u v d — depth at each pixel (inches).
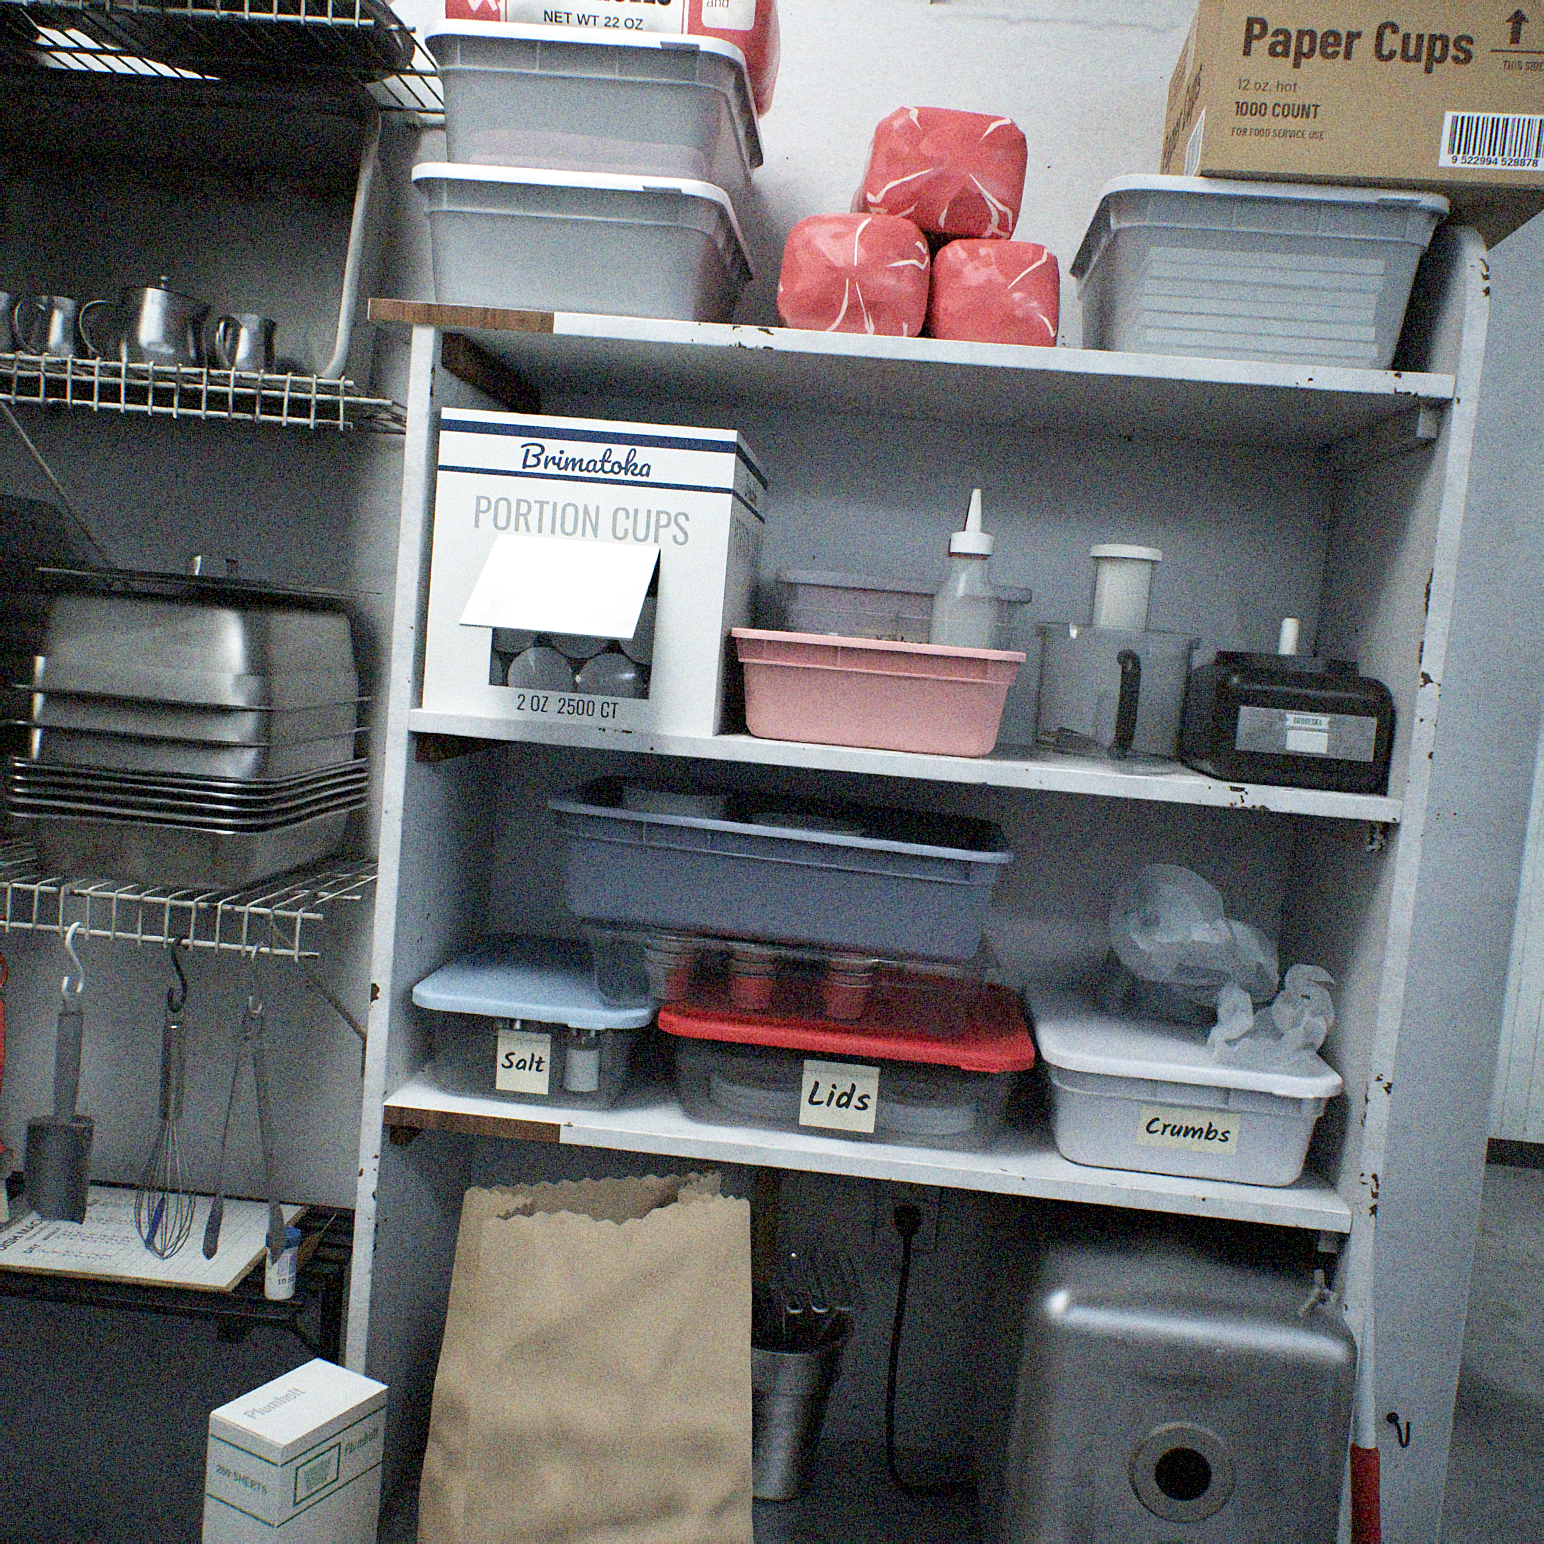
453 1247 67.76
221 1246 64.24
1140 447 64.47
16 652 63.17
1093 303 64.54
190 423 68.15
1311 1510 48.73
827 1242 68.75
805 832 54.24
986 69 64.14
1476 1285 176.98
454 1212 67.35
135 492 68.61
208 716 56.08
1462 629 64.37
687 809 65.87
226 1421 44.69
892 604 60.82
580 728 53.90
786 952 67.45
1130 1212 56.59
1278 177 50.38
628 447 53.44
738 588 58.09
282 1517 43.96
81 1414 72.38
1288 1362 48.41
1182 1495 49.12
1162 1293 49.68
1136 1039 57.72
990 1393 57.05
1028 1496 49.67
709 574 53.57
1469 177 49.59
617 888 55.80
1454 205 51.76
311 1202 70.61
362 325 62.93
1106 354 51.40
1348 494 61.69
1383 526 56.77
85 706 56.36
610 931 68.03
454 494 54.08
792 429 65.60
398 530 67.76
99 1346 72.04
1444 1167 66.23
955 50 64.19
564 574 52.18
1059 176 64.25
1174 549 64.69
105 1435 72.37
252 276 66.17
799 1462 63.76
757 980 56.58
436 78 66.04
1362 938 54.73
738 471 54.47
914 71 64.39
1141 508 64.67
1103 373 51.48
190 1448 72.07
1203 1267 51.97
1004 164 53.43
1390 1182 66.47
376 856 69.04
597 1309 44.02
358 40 59.49
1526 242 62.95
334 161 64.77
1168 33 63.44
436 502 54.16
